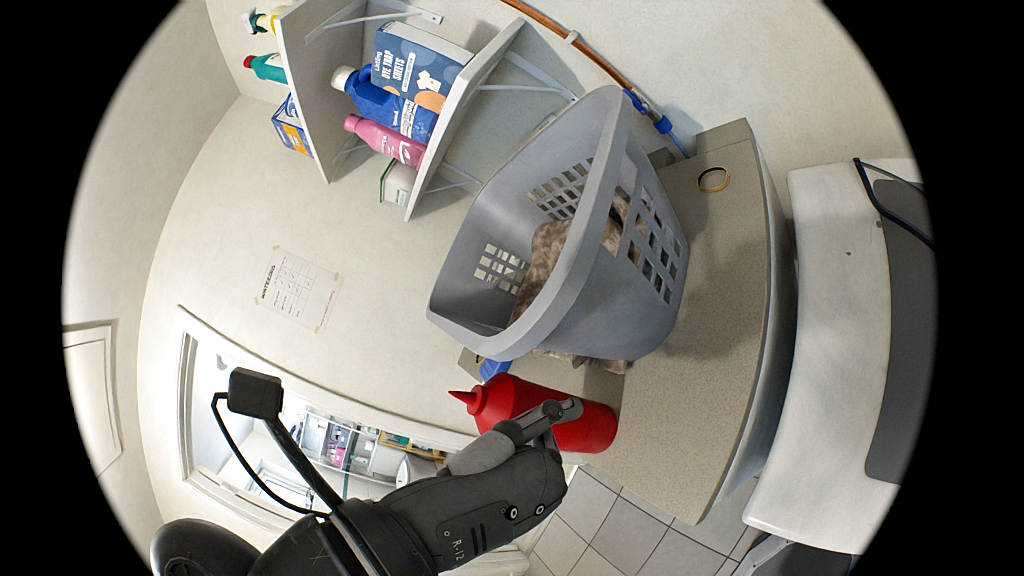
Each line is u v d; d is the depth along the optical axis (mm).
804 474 114
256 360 672
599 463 332
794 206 219
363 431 2736
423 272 945
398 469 2734
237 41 253
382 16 270
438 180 956
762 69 159
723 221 293
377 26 336
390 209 888
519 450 144
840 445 85
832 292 151
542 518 122
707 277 299
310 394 759
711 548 515
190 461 507
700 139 361
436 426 968
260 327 695
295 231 745
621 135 194
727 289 265
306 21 184
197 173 508
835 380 123
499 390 279
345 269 830
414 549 77
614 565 801
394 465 2714
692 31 185
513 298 681
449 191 976
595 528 1017
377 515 85
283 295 734
